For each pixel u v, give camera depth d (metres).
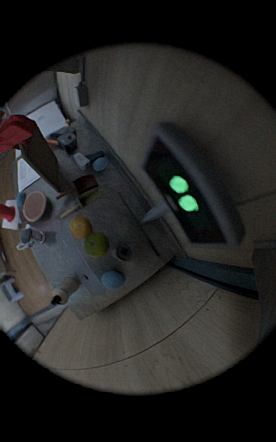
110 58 0.082
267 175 0.080
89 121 0.471
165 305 0.344
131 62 0.085
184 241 0.395
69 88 0.353
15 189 0.395
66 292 0.292
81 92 0.261
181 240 0.412
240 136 0.086
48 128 0.548
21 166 0.416
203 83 0.064
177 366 0.093
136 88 0.149
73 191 0.471
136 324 0.316
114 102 0.233
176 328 0.219
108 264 0.352
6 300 0.571
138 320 0.334
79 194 0.456
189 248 0.389
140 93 0.156
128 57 0.071
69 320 0.534
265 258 0.103
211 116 0.101
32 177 0.428
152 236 0.508
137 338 0.243
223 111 0.081
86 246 0.296
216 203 0.098
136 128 0.253
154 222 0.500
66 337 0.330
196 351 0.114
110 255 0.359
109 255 0.359
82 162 0.460
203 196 0.107
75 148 0.511
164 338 0.205
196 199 0.118
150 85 0.124
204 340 0.133
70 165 0.489
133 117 0.230
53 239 0.415
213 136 0.123
